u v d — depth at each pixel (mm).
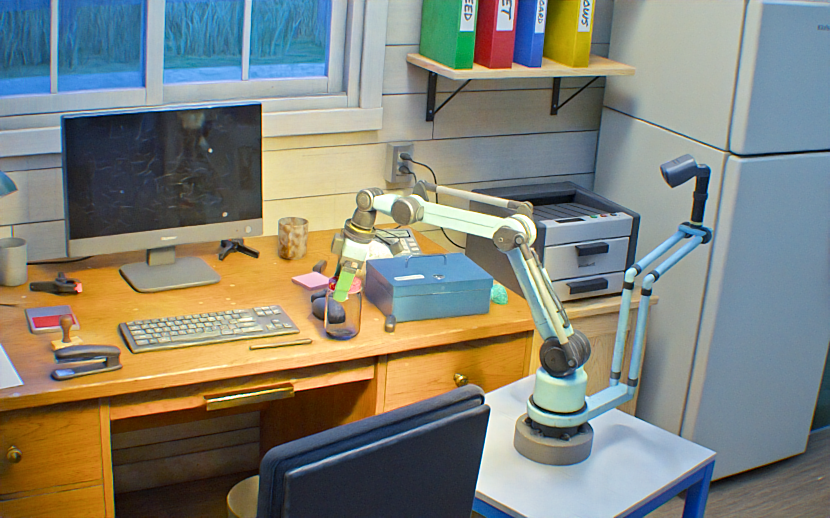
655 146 3387
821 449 3813
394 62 3245
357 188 3320
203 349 2441
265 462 1626
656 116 3367
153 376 2303
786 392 3530
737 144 3087
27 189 2835
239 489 2832
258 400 2464
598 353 3324
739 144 3081
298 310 2685
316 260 3009
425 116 3353
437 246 3185
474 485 1917
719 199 3186
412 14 3224
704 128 3194
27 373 2254
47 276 2755
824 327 3523
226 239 2878
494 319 2723
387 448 1727
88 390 2238
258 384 2482
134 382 2284
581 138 3665
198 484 3342
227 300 2707
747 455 3535
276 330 2540
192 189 2796
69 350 2240
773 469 3666
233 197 2859
